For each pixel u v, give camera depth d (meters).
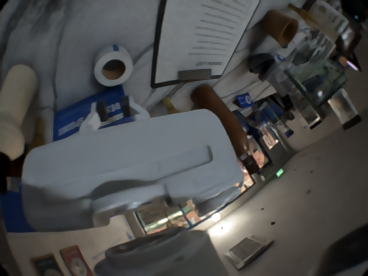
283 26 0.179
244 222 2.500
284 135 4.934
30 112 0.130
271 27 0.210
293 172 3.124
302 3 0.152
